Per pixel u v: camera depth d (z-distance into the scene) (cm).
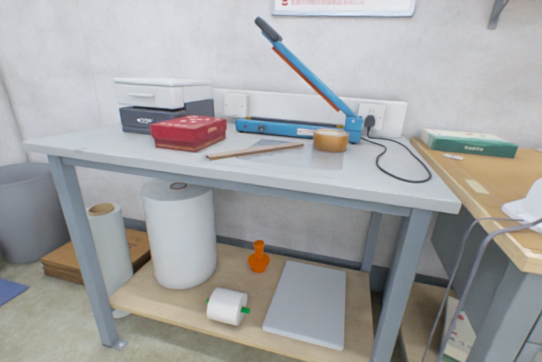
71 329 105.6
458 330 85.4
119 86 79.0
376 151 78.6
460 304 43.3
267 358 98.9
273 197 127.4
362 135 99.5
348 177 56.9
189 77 116.3
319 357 82.2
